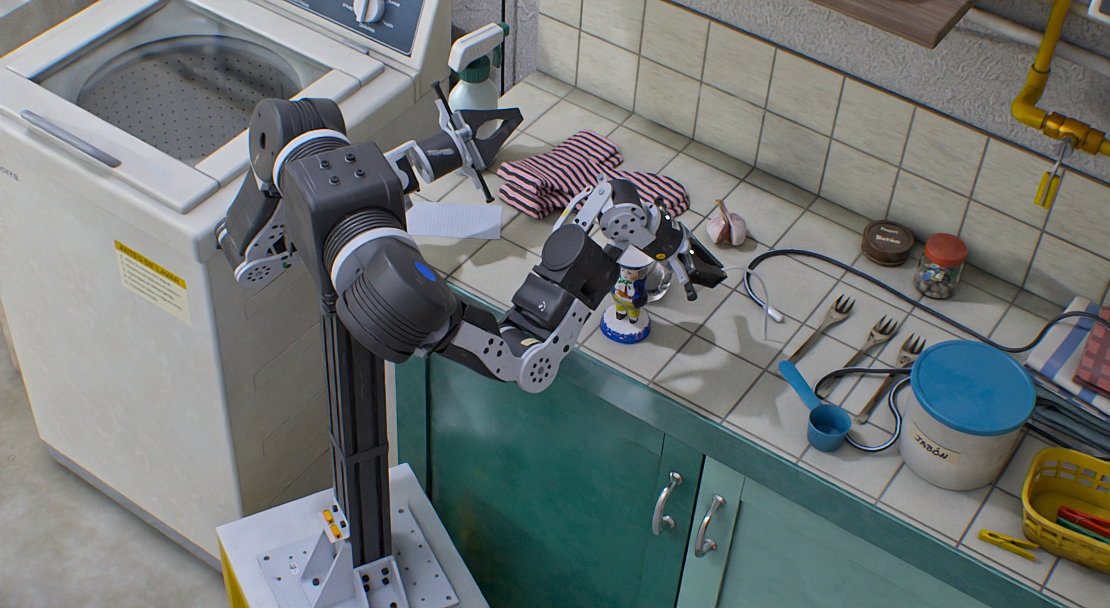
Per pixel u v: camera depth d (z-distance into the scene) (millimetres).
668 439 2002
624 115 2366
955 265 2052
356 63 2370
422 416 2326
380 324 1576
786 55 2132
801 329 2039
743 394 1946
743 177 2269
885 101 2077
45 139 2221
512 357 1727
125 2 2466
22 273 2496
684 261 1848
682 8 2195
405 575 2197
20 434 2975
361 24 2420
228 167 2169
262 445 2484
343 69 2358
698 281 1894
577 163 2222
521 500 2312
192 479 2556
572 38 2356
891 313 2070
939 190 2108
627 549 2219
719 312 2054
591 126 2341
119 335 2409
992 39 1937
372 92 2343
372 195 1650
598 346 1996
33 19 2549
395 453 2477
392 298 1565
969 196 2084
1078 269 2044
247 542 2237
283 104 1767
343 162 1678
